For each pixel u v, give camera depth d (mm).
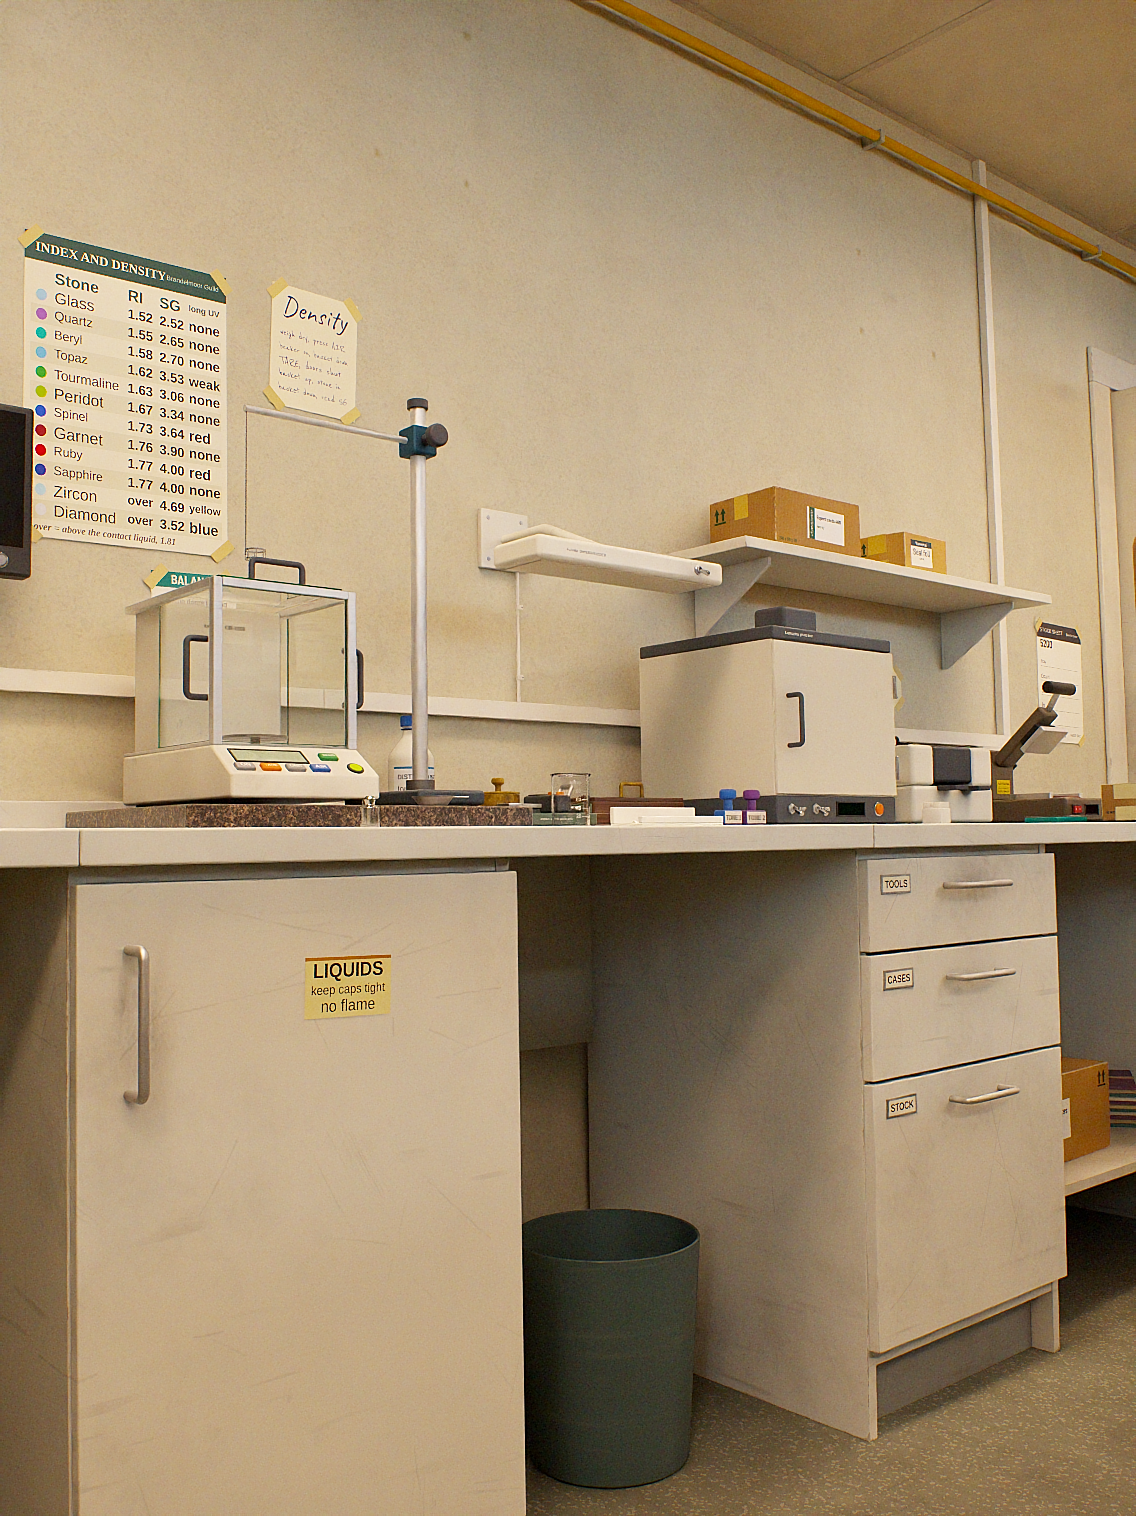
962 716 3178
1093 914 3067
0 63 1827
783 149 2889
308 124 2137
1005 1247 2096
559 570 2045
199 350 1992
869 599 2950
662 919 2241
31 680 1788
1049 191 3524
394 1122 1409
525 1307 1829
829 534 2577
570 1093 2357
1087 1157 2490
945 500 3189
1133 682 3642
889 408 3071
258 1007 1319
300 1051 1345
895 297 3114
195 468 1978
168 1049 1258
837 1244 1946
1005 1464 1809
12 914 1336
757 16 2751
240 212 2051
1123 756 3620
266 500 2051
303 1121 1342
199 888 1288
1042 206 3567
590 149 2526
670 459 2610
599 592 2472
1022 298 3470
